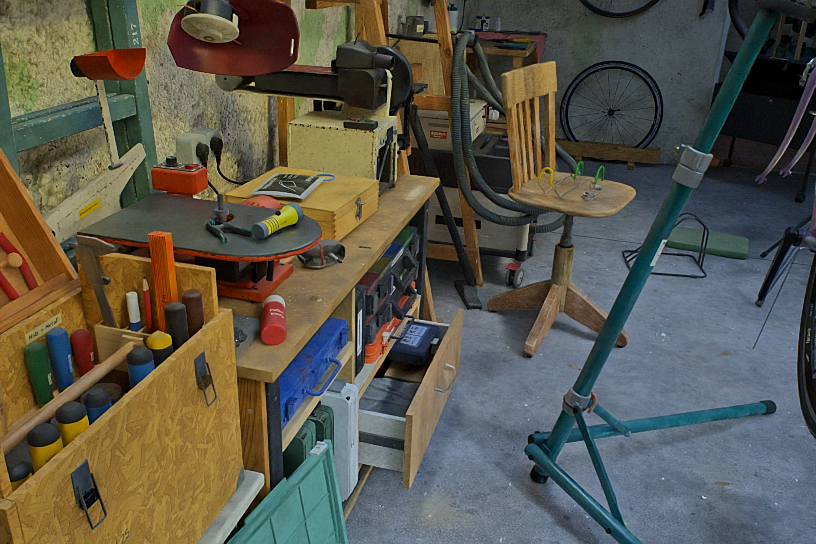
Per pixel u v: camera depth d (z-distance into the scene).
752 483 2.050
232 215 1.353
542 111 5.275
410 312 2.111
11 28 1.299
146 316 1.038
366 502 1.925
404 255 1.992
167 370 0.900
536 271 3.355
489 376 2.515
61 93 1.443
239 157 2.188
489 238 3.168
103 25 1.480
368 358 1.823
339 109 2.029
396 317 1.918
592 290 3.187
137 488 0.872
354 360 1.659
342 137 1.824
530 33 4.909
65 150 1.477
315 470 1.377
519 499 1.957
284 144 2.323
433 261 3.234
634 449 2.172
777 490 2.026
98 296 1.026
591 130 5.233
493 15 5.115
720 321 2.959
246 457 1.240
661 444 2.199
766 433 2.269
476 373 2.530
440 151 3.072
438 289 3.140
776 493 2.015
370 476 2.020
